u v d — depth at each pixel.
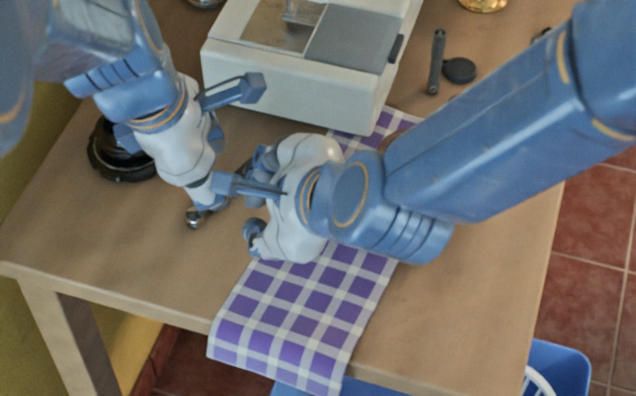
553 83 0.485
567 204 1.903
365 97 0.952
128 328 1.492
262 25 1.000
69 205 0.950
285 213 0.749
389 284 0.888
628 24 0.447
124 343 1.491
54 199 0.955
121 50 0.608
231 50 0.978
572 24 0.492
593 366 1.677
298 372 0.851
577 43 0.472
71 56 0.549
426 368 0.833
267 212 0.942
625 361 1.682
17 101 0.397
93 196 0.957
